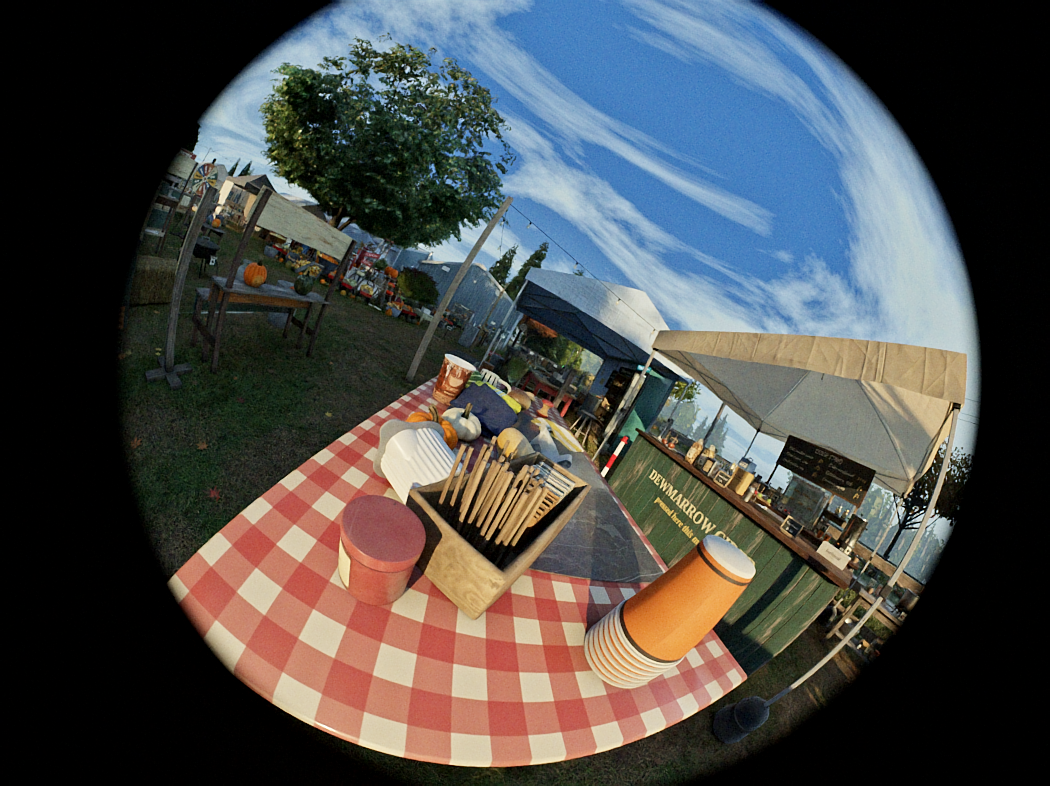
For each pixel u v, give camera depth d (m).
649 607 0.140
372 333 3.965
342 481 0.206
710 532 1.343
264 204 0.625
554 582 0.235
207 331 0.607
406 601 0.131
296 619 0.056
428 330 2.942
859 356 0.657
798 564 0.660
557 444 0.776
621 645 0.127
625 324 4.035
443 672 0.085
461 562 0.152
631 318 4.037
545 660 0.126
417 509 0.174
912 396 0.476
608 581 0.267
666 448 2.238
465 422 0.468
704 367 3.093
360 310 5.126
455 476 0.245
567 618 0.185
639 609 0.145
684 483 1.822
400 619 0.112
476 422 0.493
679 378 4.863
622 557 0.332
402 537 0.130
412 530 0.141
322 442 1.142
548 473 0.360
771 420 3.294
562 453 0.715
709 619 0.107
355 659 0.059
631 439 4.975
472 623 0.142
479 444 0.506
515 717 0.064
